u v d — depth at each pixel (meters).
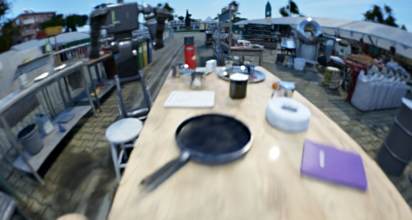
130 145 1.309
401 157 0.808
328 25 7.834
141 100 2.585
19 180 0.864
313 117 0.583
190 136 0.488
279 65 4.808
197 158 0.384
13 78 0.910
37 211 0.687
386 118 1.864
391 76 2.249
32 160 0.954
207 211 0.284
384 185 0.246
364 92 1.999
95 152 1.453
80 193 0.995
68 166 1.224
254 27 8.814
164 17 0.909
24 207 0.647
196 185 0.342
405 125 0.779
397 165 0.848
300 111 0.520
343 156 0.365
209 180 0.355
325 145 0.416
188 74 0.828
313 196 0.287
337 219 0.222
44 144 1.189
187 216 0.274
